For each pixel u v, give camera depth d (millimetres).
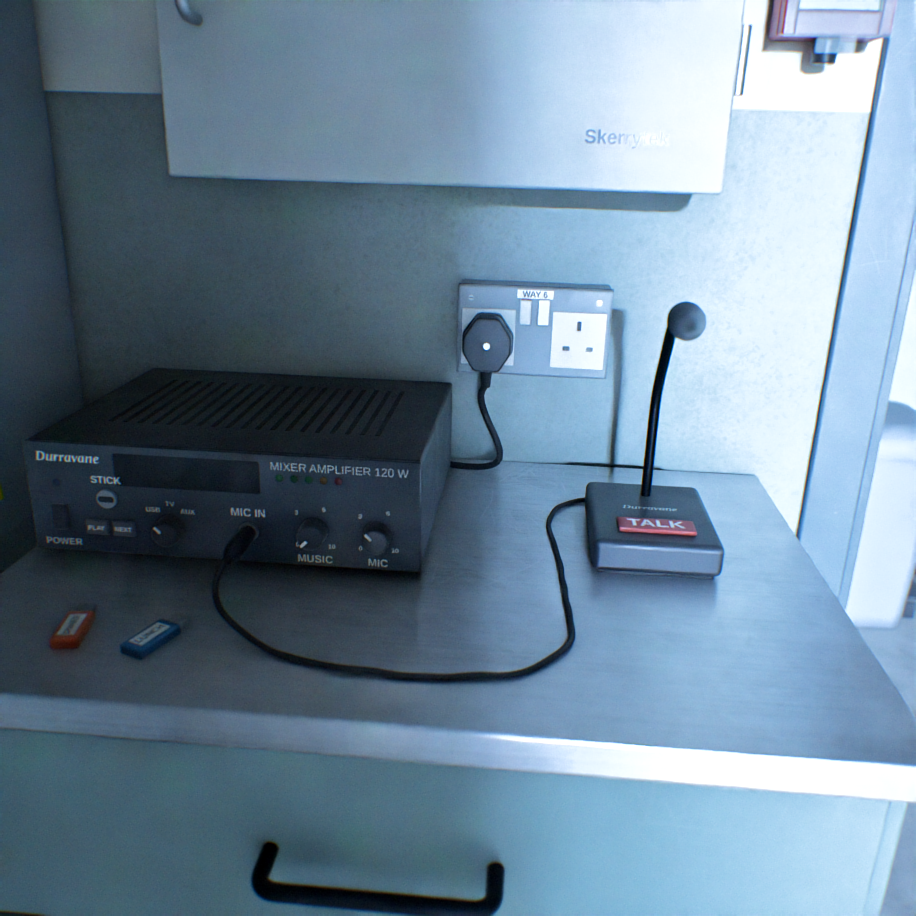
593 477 870
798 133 783
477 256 845
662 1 651
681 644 579
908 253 809
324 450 638
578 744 482
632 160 690
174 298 886
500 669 545
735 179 801
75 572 650
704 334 851
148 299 889
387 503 631
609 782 496
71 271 886
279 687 520
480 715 500
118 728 506
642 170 692
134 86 820
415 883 534
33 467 647
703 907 520
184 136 714
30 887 564
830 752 478
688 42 659
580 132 687
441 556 692
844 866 501
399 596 629
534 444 905
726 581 666
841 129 779
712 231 818
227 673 532
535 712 504
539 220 829
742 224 814
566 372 834
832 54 729
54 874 558
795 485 895
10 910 572
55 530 663
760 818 495
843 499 884
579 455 905
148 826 537
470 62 677
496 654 561
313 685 523
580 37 664
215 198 848
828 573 913
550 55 670
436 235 842
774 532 755
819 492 884
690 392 872
